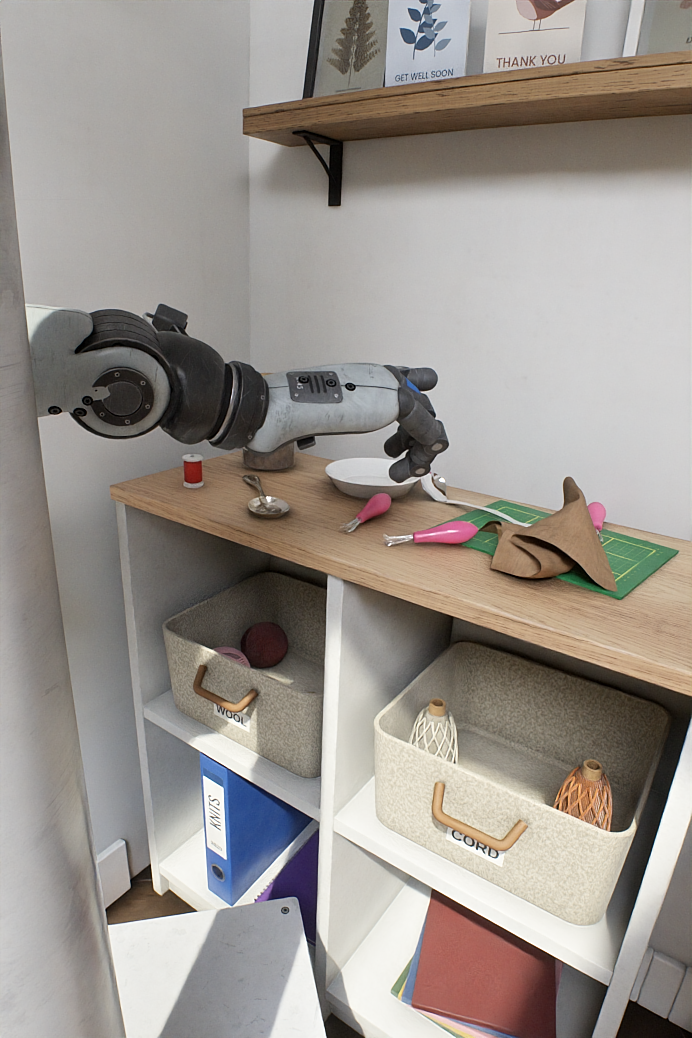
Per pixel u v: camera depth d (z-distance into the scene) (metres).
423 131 0.850
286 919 0.834
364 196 0.946
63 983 0.278
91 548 0.976
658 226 0.739
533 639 0.590
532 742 0.953
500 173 0.826
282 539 0.749
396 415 0.512
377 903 1.047
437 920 1.012
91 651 1.019
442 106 0.738
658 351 0.775
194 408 0.435
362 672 0.807
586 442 0.854
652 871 0.588
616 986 0.645
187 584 1.060
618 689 0.890
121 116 0.848
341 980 0.973
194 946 0.792
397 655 0.880
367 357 1.016
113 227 0.880
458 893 0.743
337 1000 0.948
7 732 0.228
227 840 1.035
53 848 0.260
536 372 0.869
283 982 0.754
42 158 0.778
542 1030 0.853
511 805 0.690
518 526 0.713
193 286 1.018
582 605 0.620
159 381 0.419
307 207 1.007
